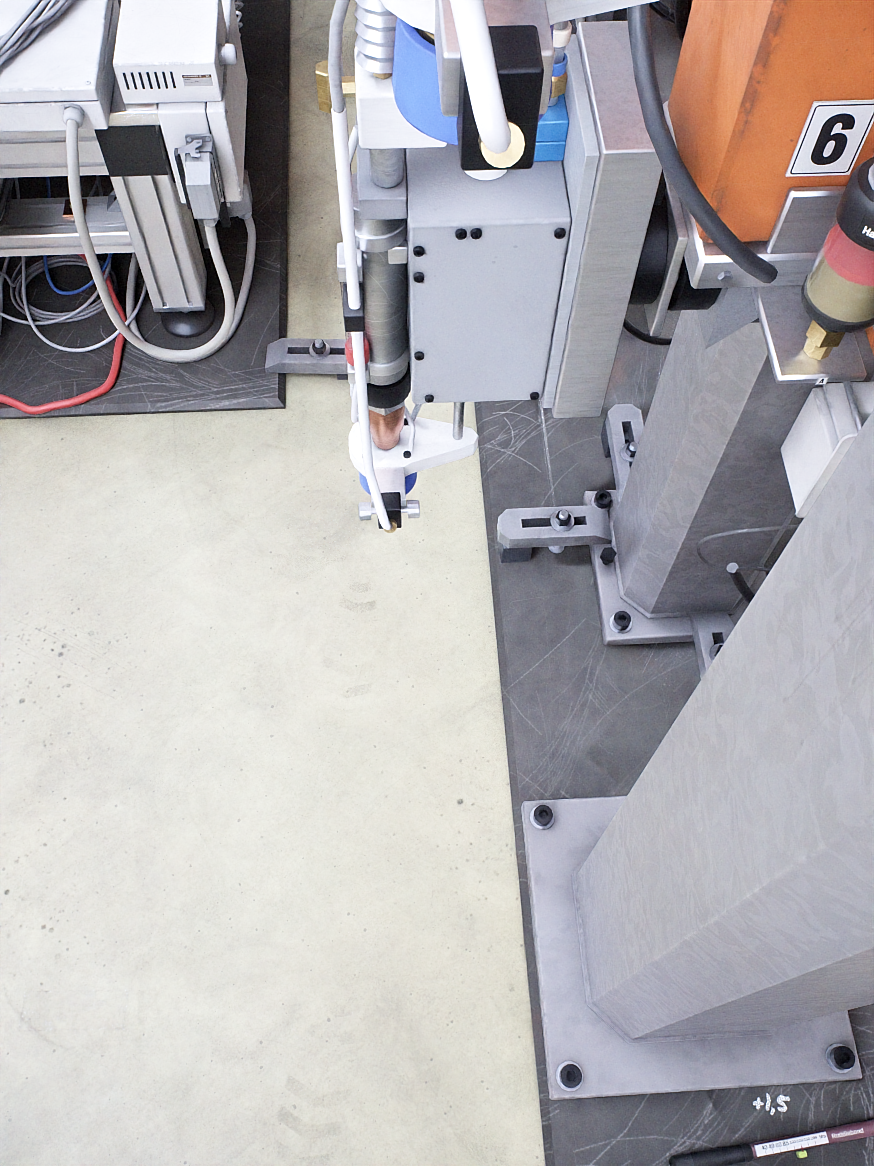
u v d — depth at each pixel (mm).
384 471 957
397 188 686
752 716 738
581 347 777
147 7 1634
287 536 1917
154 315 2136
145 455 1997
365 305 785
